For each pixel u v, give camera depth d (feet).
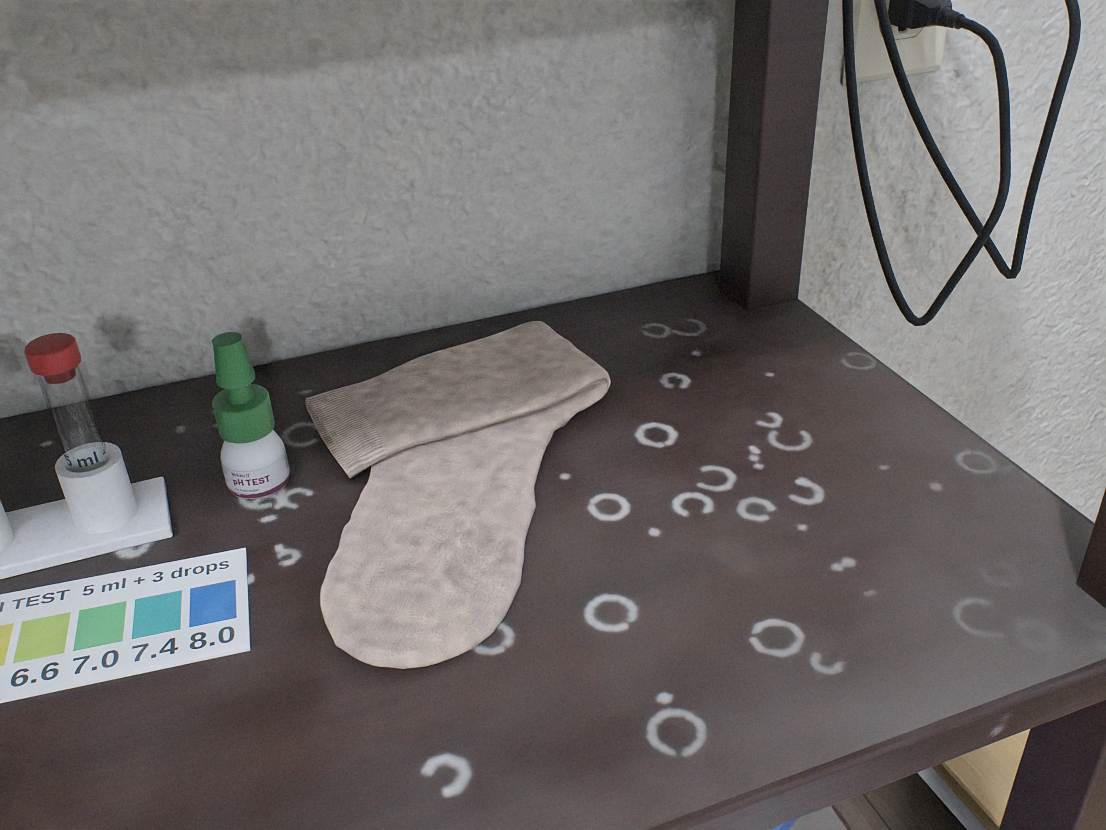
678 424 1.680
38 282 1.687
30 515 1.500
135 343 1.796
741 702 1.200
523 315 2.009
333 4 1.642
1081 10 2.182
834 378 1.783
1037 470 2.919
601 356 1.869
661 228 2.070
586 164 1.940
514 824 1.075
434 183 1.850
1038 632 1.277
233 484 1.534
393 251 1.886
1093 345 2.738
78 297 1.722
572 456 1.615
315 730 1.185
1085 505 3.091
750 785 1.106
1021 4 2.119
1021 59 2.188
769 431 1.656
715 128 2.003
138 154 1.646
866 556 1.402
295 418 1.729
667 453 1.614
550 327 1.965
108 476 1.429
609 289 2.097
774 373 1.802
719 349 1.877
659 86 1.916
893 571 1.376
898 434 1.638
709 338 1.912
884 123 2.141
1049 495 1.500
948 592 1.340
